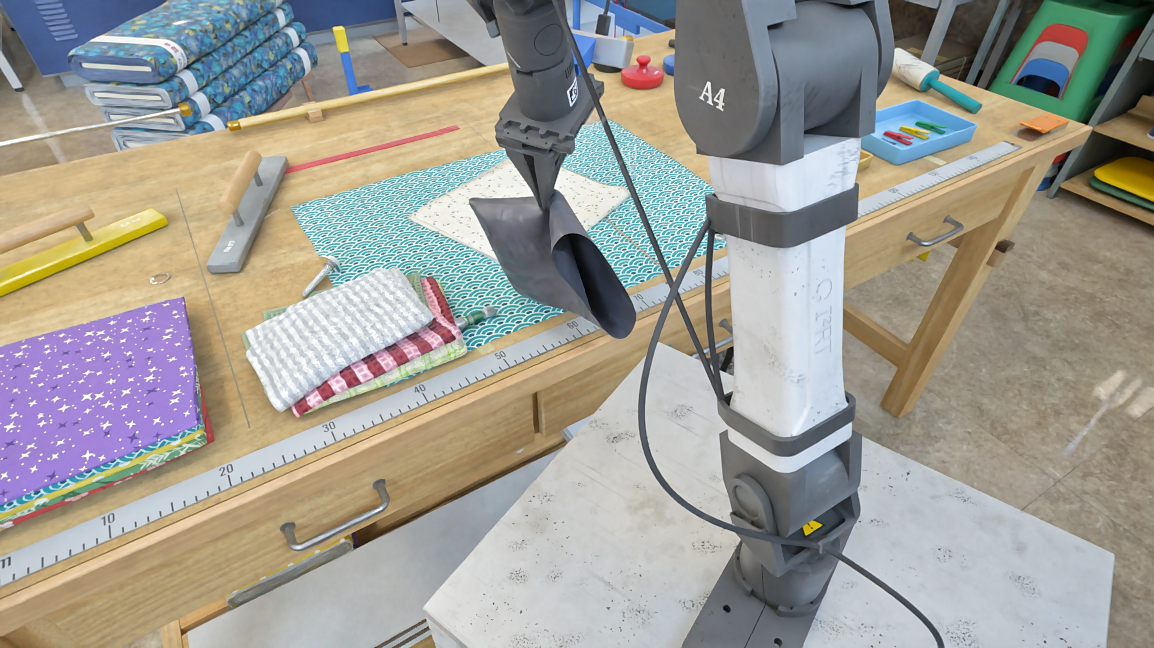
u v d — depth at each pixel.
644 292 0.826
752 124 0.294
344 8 3.746
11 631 0.547
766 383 0.387
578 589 0.497
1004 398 1.740
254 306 0.810
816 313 0.356
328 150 1.125
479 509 1.199
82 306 0.811
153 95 1.653
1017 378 1.795
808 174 0.319
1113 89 2.215
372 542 1.150
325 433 0.658
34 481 0.571
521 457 1.370
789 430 0.383
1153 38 2.082
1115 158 2.577
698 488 0.564
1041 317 1.985
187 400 0.633
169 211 0.977
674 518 0.542
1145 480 1.549
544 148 0.575
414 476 0.746
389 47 3.783
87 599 0.595
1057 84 2.636
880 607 0.486
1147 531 1.450
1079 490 1.527
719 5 0.286
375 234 0.929
